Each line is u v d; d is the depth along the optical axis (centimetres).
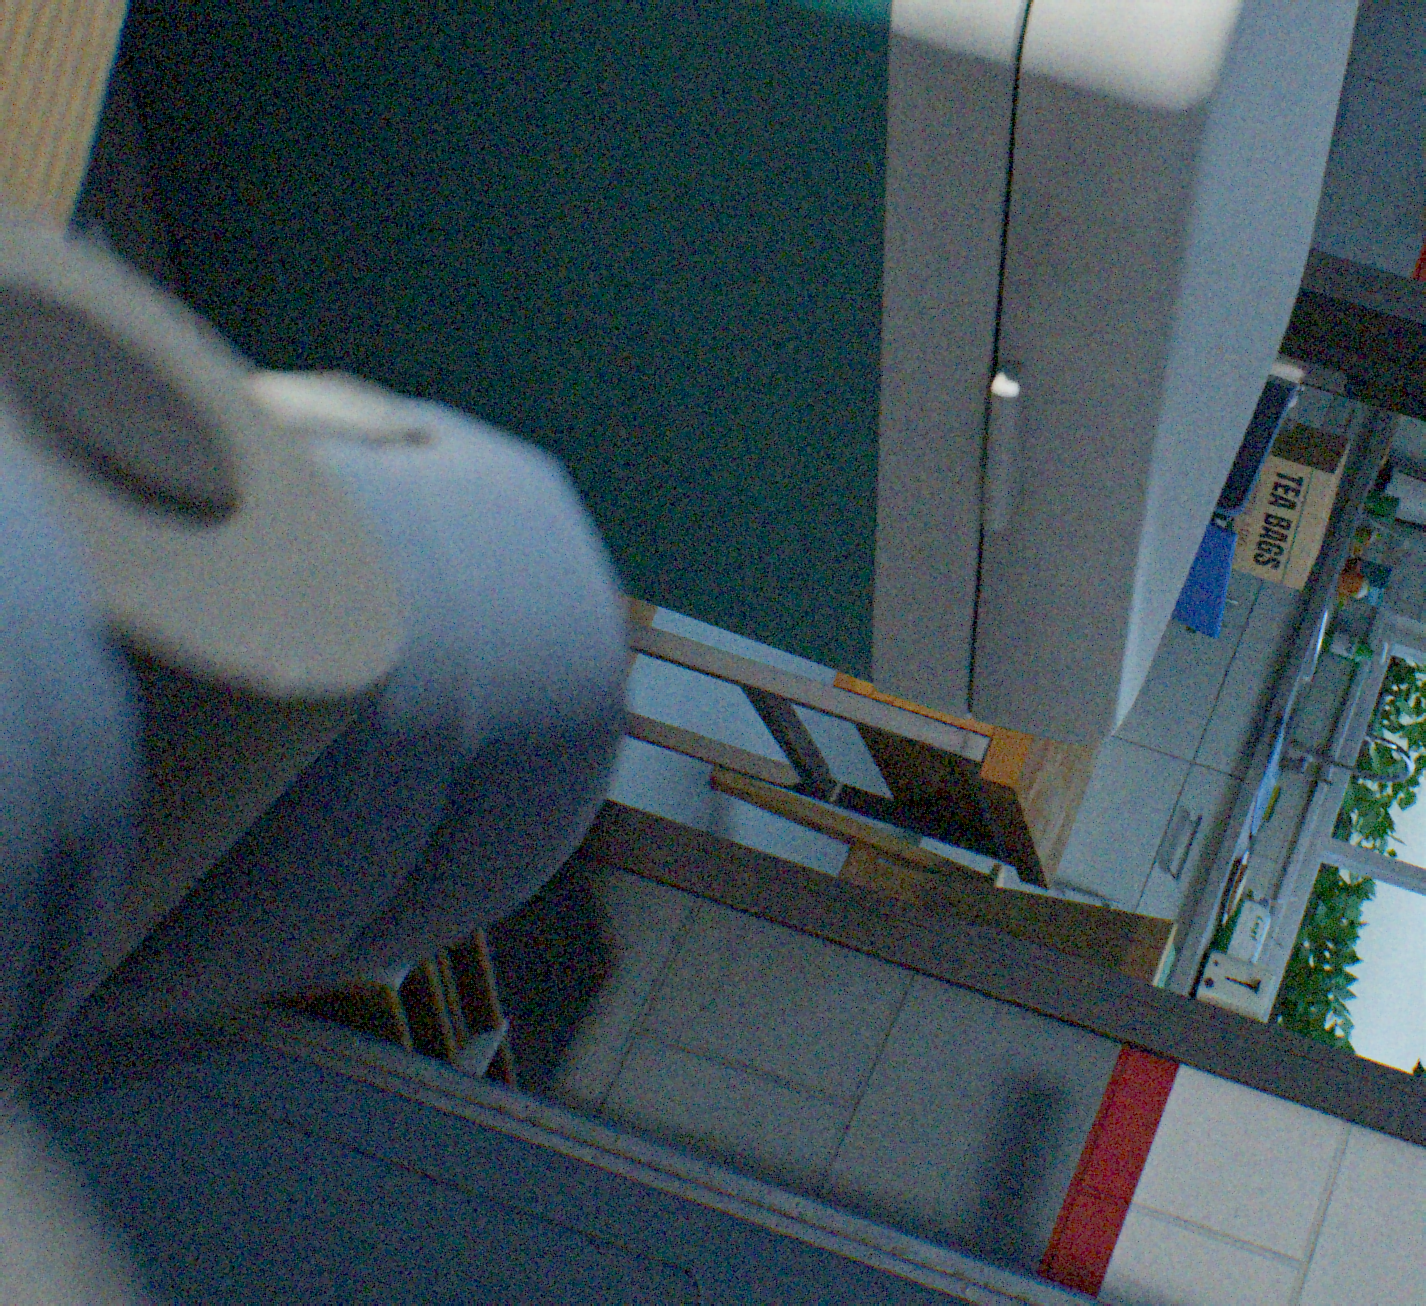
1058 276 79.8
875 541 92.3
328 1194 215.1
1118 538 88.4
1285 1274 263.5
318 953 7.6
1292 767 813.2
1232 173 82.3
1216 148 77.6
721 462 92.1
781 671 254.3
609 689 8.5
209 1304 209.1
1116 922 533.7
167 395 6.8
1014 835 272.0
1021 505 88.2
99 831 5.7
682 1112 269.4
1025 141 76.1
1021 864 286.4
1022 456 86.4
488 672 7.8
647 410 91.4
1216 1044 276.6
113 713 5.8
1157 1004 278.9
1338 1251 265.3
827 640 97.7
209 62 86.1
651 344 88.7
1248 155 84.5
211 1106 218.9
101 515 6.1
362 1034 223.7
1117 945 530.0
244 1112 218.8
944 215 79.3
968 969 279.9
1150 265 78.6
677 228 84.0
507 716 7.9
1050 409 84.3
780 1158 267.2
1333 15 94.6
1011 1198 266.3
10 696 5.3
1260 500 622.8
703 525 95.2
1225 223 84.2
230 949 7.1
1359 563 811.6
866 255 81.9
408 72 83.1
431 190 86.9
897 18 74.3
